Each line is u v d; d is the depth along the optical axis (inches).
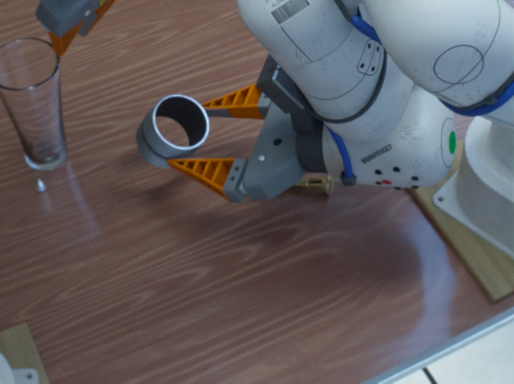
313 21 29.40
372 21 27.82
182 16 48.76
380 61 32.00
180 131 43.92
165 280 38.82
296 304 38.22
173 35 47.88
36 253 39.48
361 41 31.02
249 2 29.62
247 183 37.28
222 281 38.85
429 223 40.87
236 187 37.55
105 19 48.53
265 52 47.23
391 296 38.53
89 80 45.83
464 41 26.05
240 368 36.34
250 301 38.27
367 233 40.50
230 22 48.54
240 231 40.45
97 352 36.61
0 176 42.02
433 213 40.72
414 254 39.84
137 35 47.84
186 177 42.23
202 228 40.51
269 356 36.70
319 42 29.93
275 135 38.25
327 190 41.17
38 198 41.30
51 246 39.73
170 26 48.28
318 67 30.73
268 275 39.08
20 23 48.24
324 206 41.37
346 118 32.35
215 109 40.92
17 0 49.33
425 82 26.97
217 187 37.80
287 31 29.44
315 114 32.89
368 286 38.82
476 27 26.07
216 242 40.07
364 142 33.95
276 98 35.73
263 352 36.81
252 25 29.80
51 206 41.05
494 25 26.29
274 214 41.05
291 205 41.37
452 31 25.93
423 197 41.25
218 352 36.76
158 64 46.59
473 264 39.08
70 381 35.77
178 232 40.35
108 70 46.27
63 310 37.77
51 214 40.78
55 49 35.96
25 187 41.67
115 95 45.25
